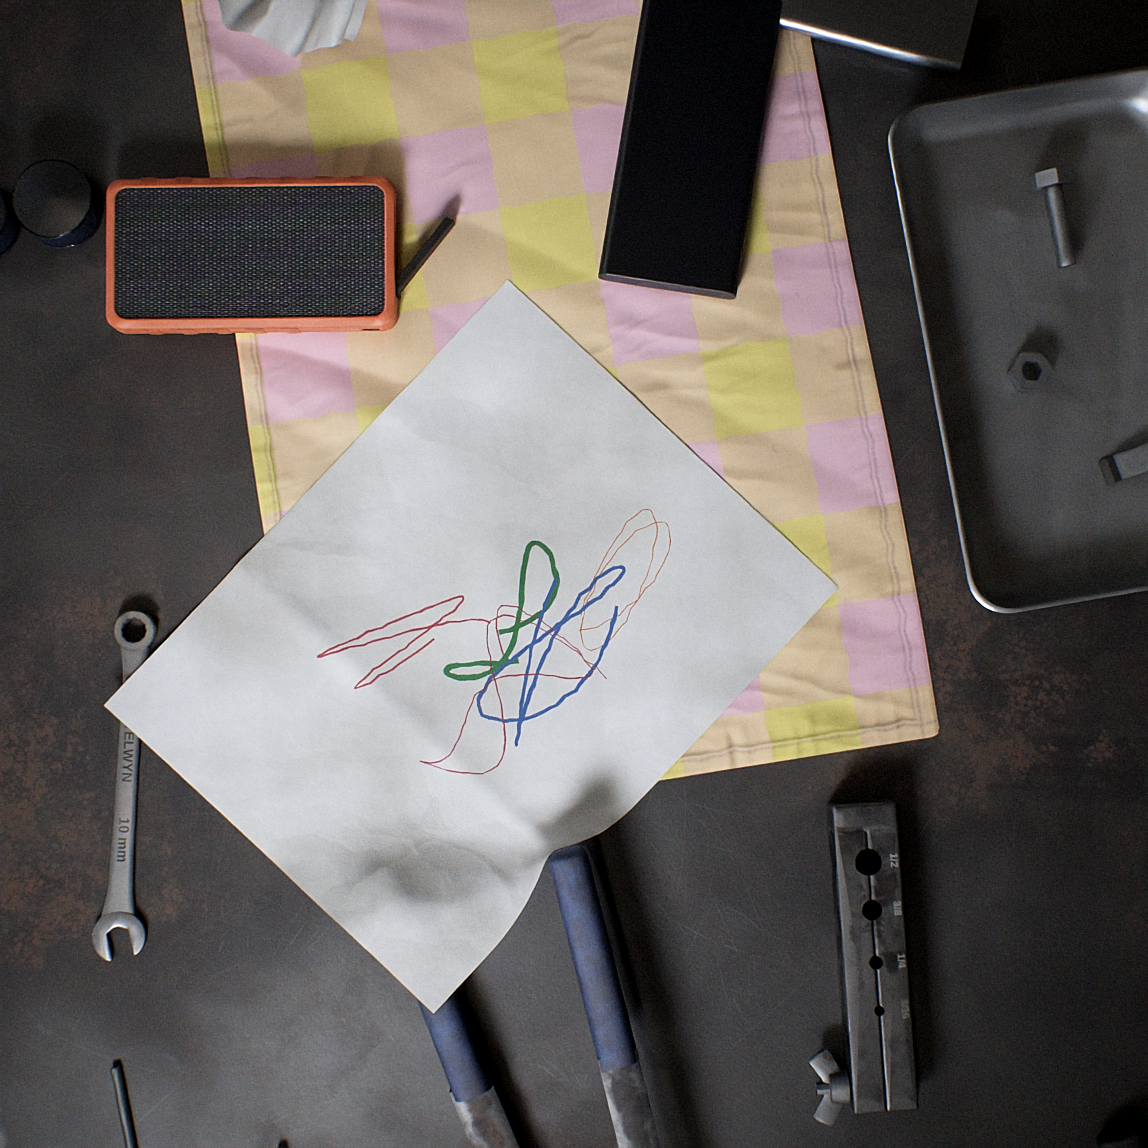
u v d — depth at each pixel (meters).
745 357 0.858
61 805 0.848
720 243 0.843
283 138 0.863
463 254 0.859
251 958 0.844
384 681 0.848
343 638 0.849
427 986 0.819
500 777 0.847
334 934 0.845
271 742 0.848
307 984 0.843
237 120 0.865
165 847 0.847
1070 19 0.868
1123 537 0.841
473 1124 0.825
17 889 0.846
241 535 0.855
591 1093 0.841
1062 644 0.852
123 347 0.860
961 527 0.817
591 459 0.855
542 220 0.860
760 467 0.856
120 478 0.856
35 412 0.858
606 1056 0.803
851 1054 0.820
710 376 0.858
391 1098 0.841
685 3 0.850
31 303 0.861
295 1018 0.843
